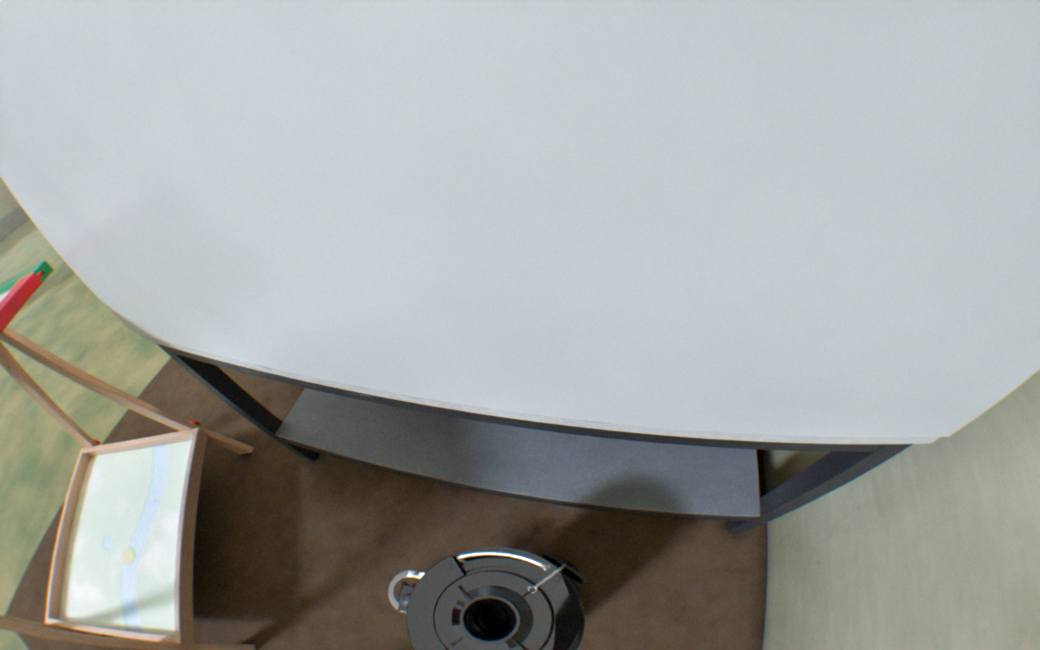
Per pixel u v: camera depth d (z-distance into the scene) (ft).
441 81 0.559
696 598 2.384
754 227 0.646
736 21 0.396
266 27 0.501
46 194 1.020
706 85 0.482
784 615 1.903
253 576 2.642
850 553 1.570
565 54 0.493
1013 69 0.270
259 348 1.517
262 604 2.435
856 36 0.353
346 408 3.284
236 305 1.273
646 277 0.796
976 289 0.580
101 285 1.540
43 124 0.720
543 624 1.288
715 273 0.747
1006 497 0.750
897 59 0.353
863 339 0.781
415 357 1.247
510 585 1.441
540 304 0.928
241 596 2.469
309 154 0.714
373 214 0.812
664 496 2.476
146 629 1.664
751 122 0.506
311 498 3.317
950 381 0.809
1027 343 0.622
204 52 0.542
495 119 0.599
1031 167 0.359
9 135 0.774
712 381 1.028
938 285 0.609
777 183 0.570
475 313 1.005
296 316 1.223
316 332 1.274
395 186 0.744
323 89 0.595
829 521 1.907
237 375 4.636
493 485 2.672
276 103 0.627
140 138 0.734
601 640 2.222
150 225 1.017
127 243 1.141
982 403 0.845
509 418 1.582
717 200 0.625
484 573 1.491
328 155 0.710
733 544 2.688
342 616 2.422
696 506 2.382
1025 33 0.219
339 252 0.930
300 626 2.313
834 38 0.368
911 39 0.321
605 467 2.707
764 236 0.654
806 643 1.507
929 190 0.480
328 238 0.899
